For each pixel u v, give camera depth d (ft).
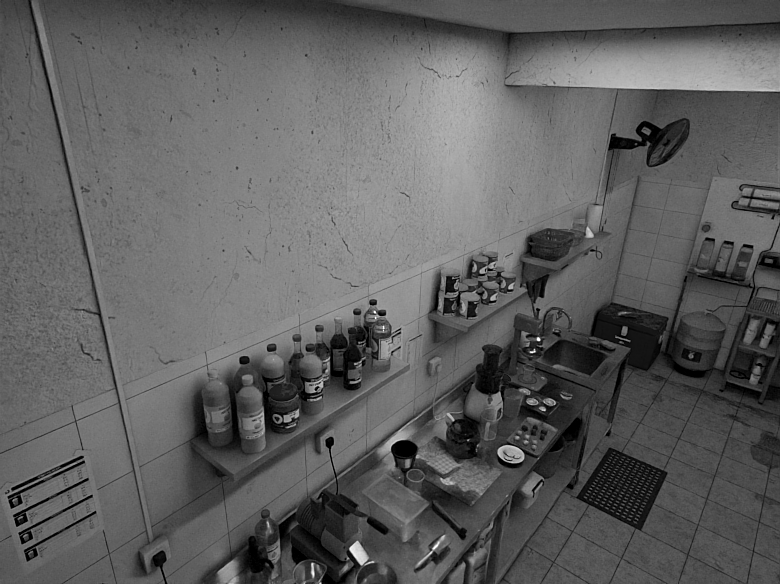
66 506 4.794
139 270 4.721
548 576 9.840
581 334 13.177
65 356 4.428
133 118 4.328
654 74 7.383
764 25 6.505
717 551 10.512
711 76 6.980
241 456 5.461
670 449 13.372
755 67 6.671
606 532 10.843
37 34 3.675
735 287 16.235
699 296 16.952
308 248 6.292
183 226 4.937
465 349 10.468
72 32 3.844
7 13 3.537
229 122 5.015
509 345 12.280
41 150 3.891
